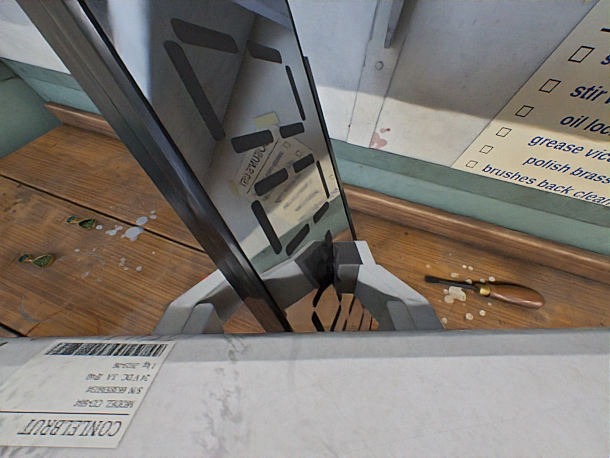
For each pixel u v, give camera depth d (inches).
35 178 17.16
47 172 17.55
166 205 16.01
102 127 19.24
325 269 3.41
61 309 11.92
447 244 14.79
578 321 12.24
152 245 14.20
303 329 2.75
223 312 2.94
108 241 14.28
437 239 14.99
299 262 2.74
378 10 7.41
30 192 16.39
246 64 2.08
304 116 3.04
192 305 2.41
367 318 5.43
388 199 14.37
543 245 12.72
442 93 8.83
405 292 2.59
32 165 17.94
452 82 8.42
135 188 16.85
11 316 11.66
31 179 17.09
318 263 3.21
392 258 14.10
